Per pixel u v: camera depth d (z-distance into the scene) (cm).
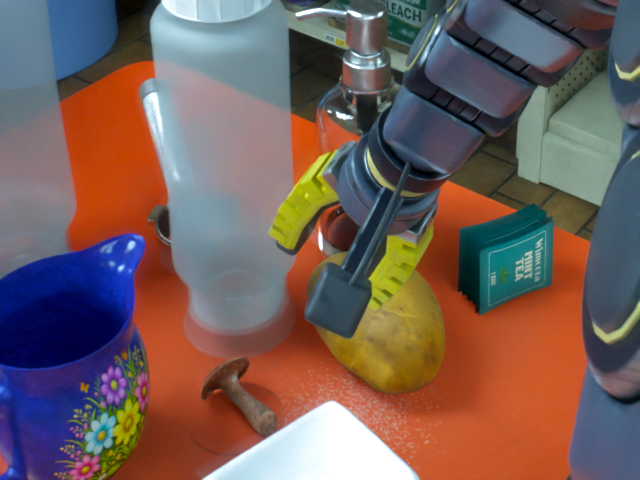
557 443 81.0
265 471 73.4
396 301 81.7
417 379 81.3
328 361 86.6
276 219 67.4
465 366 86.7
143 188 103.1
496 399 84.1
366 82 88.3
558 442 81.1
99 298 78.0
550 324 90.7
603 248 22.9
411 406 83.3
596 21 42.7
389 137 58.2
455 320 90.7
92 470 73.5
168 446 79.6
